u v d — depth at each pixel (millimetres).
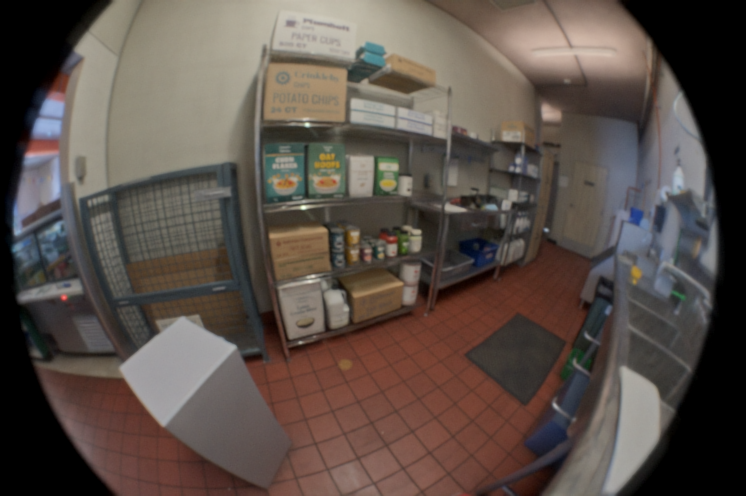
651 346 178
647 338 203
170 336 447
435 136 1238
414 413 951
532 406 826
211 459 288
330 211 1572
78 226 418
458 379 1150
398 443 781
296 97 837
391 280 1611
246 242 1349
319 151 990
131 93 568
